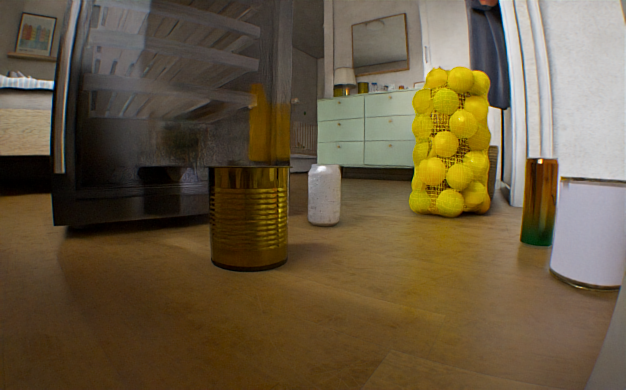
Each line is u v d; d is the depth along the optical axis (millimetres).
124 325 177
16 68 1932
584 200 212
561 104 783
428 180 658
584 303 181
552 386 104
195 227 526
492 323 182
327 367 151
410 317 206
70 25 314
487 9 1005
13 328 137
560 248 243
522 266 295
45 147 965
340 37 3079
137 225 518
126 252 347
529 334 158
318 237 475
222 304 229
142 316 194
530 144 777
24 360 112
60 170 336
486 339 163
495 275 277
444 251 381
